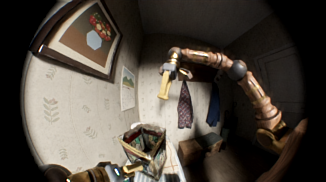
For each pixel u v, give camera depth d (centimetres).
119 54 33.8
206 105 97.5
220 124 102.4
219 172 30.5
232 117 94.9
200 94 96.3
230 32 48.7
